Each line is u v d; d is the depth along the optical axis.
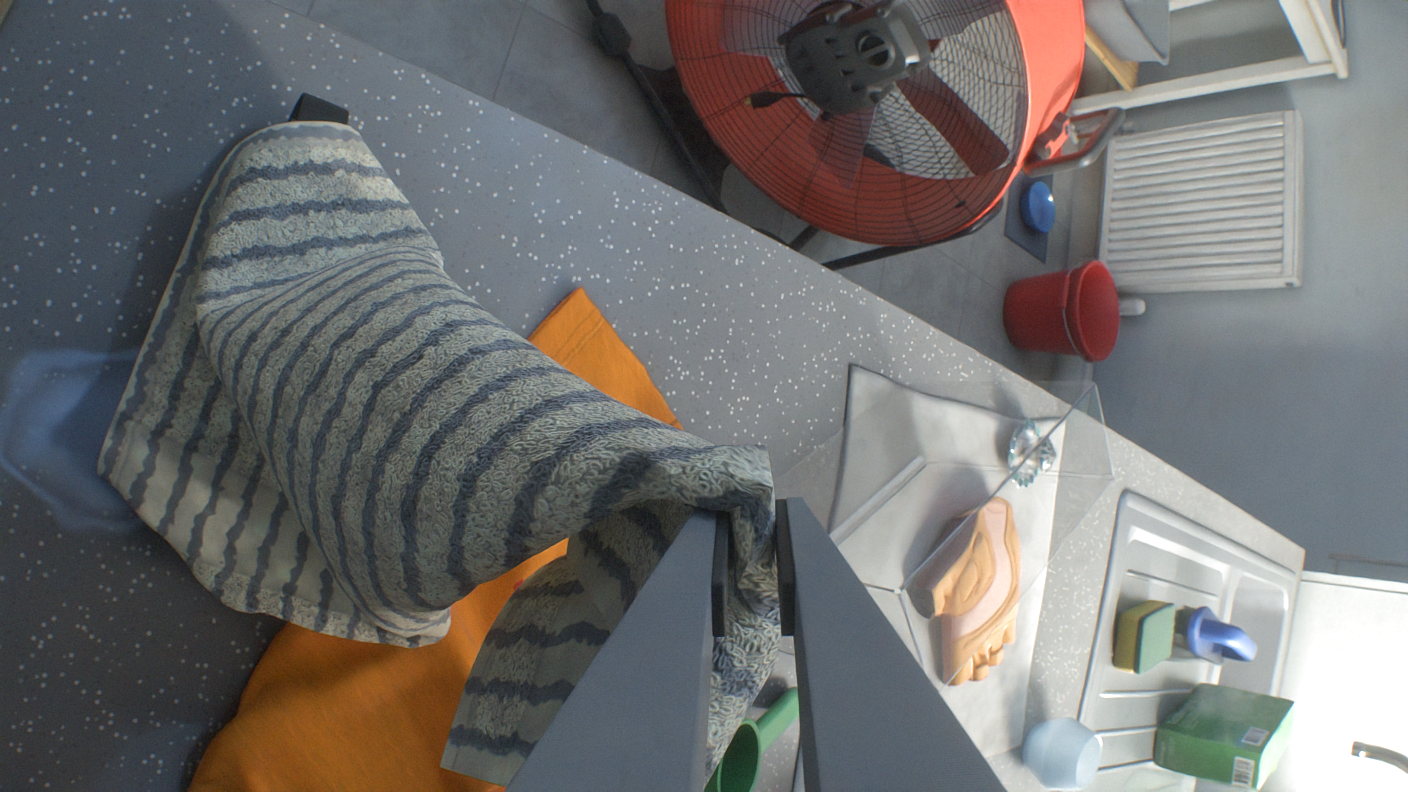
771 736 0.491
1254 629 1.371
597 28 1.422
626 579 0.188
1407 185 1.748
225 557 0.313
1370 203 1.822
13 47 0.263
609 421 0.160
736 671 0.147
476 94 0.393
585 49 1.451
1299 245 1.912
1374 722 1.224
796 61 1.233
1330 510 1.772
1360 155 1.859
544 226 0.420
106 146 0.291
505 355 0.184
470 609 0.394
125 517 0.304
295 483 0.228
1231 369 2.055
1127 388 2.289
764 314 0.513
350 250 0.307
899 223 1.441
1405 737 1.174
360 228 0.311
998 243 2.269
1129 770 0.918
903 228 1.422
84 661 0.292
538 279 0.419
